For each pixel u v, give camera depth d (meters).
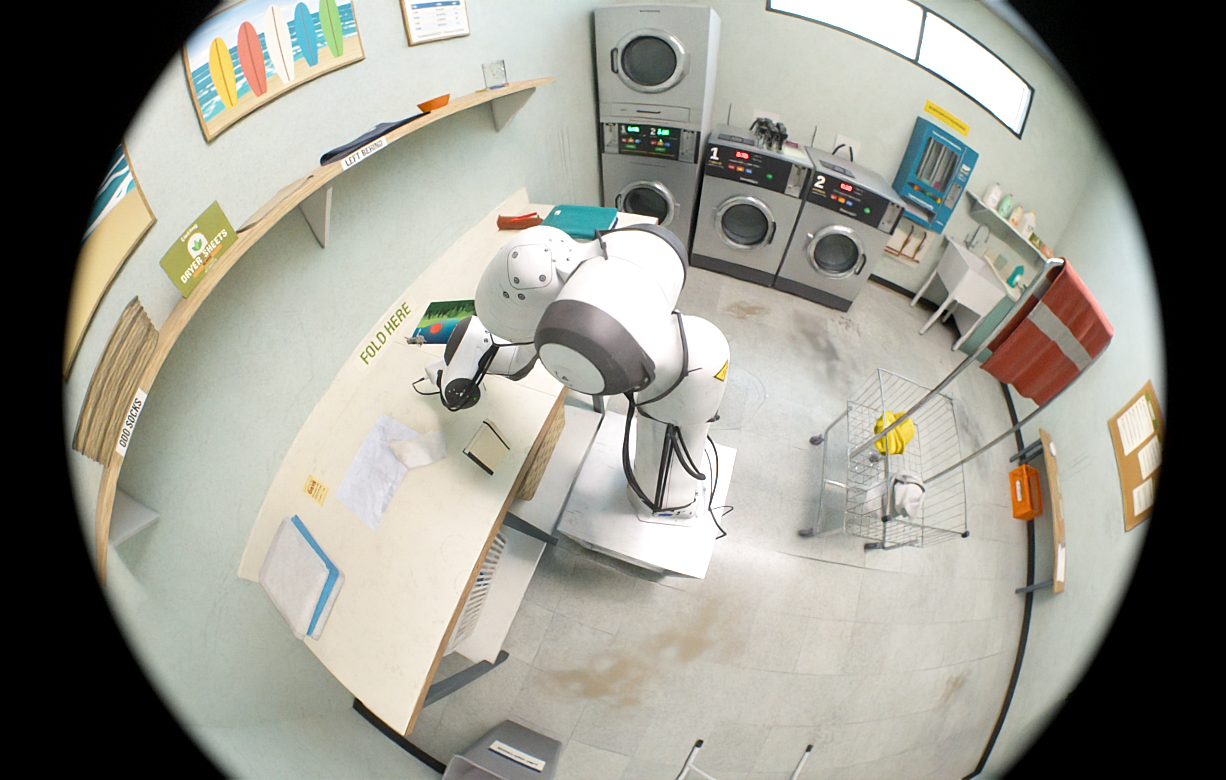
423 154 0.800
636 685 1.051
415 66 0.559
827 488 1.511
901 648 0.924
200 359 0.329
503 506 0.681
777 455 1.639
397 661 0.457
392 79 0.524
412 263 0.966
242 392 0.470
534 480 1.288
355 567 0.572
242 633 0.345
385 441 0.768
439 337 0.971
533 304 0.334
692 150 1.702
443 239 1.065
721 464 0.889
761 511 1.479
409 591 0.558
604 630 1.207
